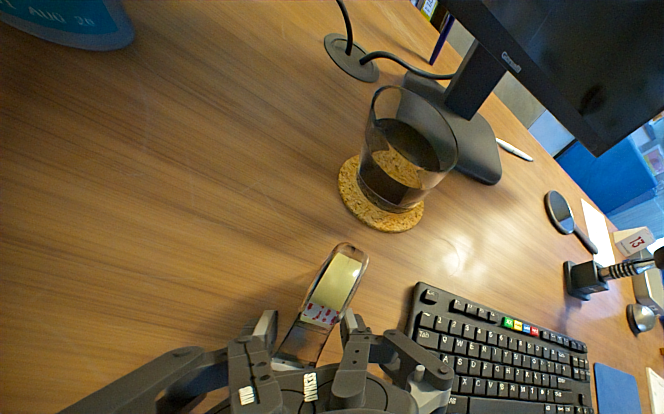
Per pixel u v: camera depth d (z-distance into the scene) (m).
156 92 0.163
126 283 0.132
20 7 0.124
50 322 0.115
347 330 0.140
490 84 0.324
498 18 0.226
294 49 0.238
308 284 0.187
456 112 0.361
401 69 0.332
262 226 0.179
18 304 0.111
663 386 0.599
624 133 0.361
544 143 1.831
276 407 0.069
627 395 0.469
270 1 0.237
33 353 0.110
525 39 0.243
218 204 0.167
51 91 0.135
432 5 1.375
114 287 0.130
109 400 0.068
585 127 0.346
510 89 0.738
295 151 0.210
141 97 0.158
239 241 0.168
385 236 0.241
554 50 0.254
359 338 0.129
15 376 0.106
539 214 0.465
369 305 0.212
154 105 0.161
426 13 1.411
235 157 0.181
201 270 0.152
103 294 0.127
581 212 0.613
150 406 0.076
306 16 0.258
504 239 0.368
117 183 0.141
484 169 0.365
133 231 0.139
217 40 0.197
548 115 1.647
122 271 0.133
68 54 0.143
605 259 0.620
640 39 0.251
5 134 0.122
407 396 0.095
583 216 0.614
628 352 0.543
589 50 0.257
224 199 0.170
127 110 0.152
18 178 0.121
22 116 0.127
